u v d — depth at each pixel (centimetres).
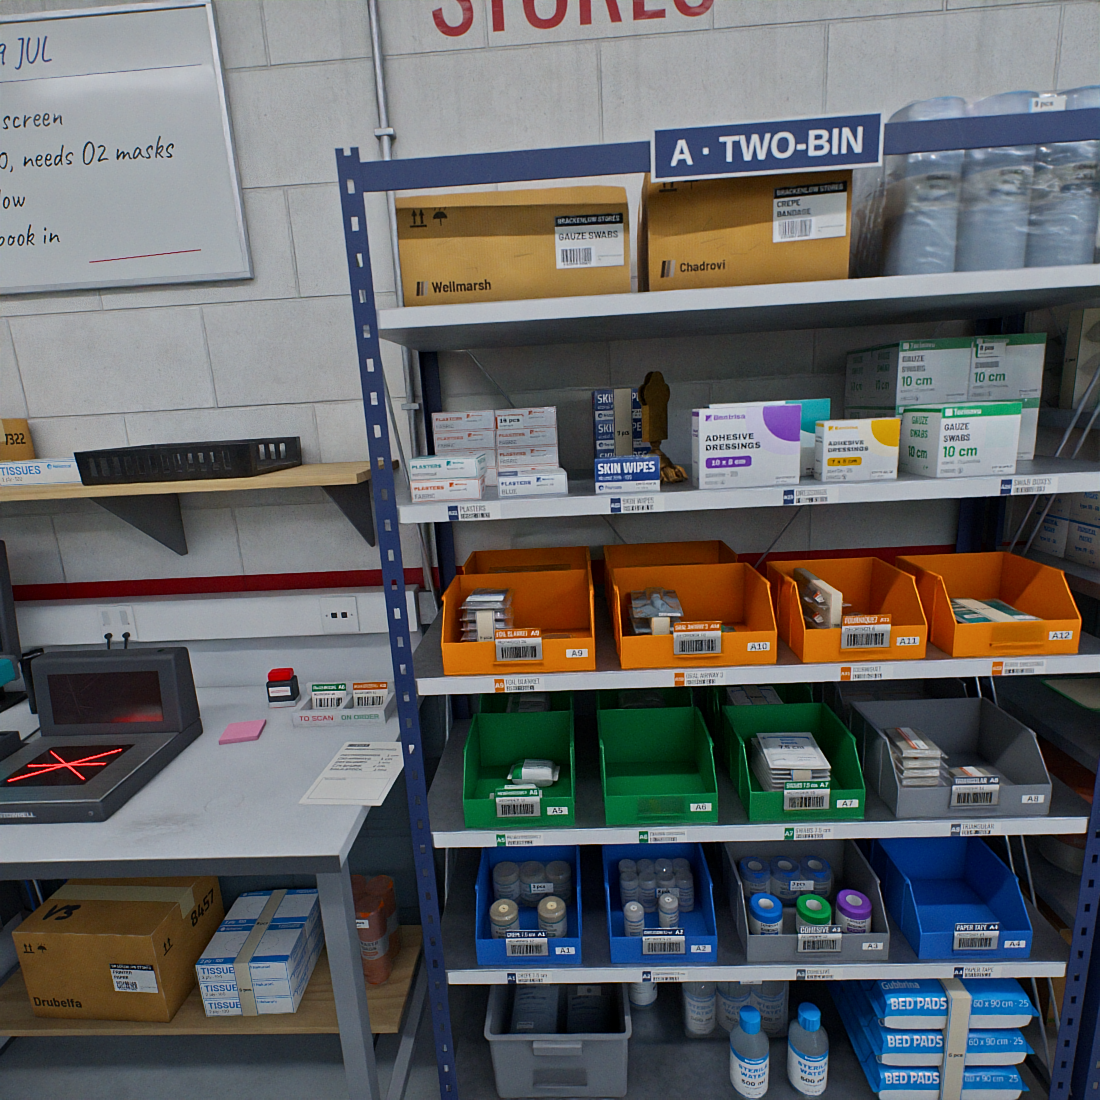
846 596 128.0
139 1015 150.7
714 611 129.7
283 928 157.5
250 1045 166.5
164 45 133.3
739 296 96.5
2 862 101.8
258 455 149.1
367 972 156.9
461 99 134.8
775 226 98.5
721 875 142.7
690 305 97.0
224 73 134.9
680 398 146.4
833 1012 151.6
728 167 92.3
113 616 155.9
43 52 134.4
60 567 160.9
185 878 162.8
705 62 131.6
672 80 132.6
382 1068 158.8
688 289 101.7
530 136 135.8
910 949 124.6
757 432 102.9
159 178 138.9
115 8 131.7
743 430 102.9
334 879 105.1
